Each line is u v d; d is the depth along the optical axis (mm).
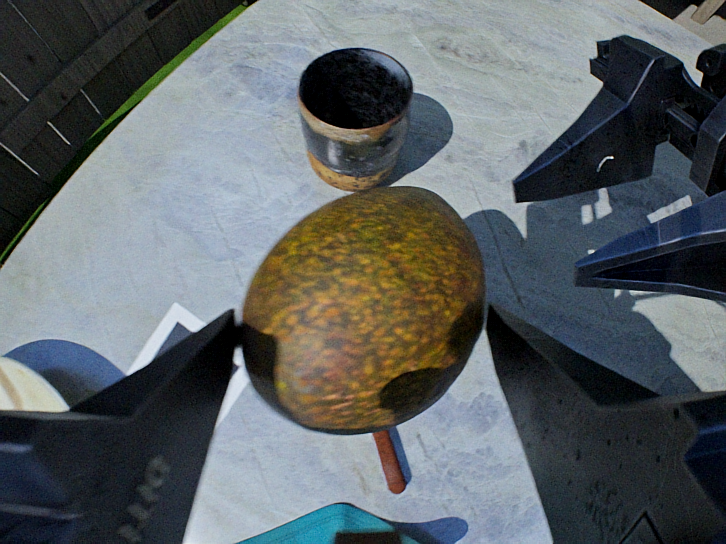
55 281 327
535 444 96
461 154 372
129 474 69
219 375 109
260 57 406
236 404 302
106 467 62
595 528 70
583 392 76
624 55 133
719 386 310
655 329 326
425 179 363
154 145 371
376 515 280
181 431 89
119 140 373
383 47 412
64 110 1026
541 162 140
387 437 285
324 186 359
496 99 395
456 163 369
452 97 393
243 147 370
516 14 441
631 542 58
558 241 349
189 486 91
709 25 1532
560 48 425
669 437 52
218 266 335
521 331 104
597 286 119
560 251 346
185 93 390
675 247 102
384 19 427
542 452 93
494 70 407
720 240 95
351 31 420
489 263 341
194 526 272
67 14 848
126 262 334
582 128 138
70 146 1123
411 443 297
